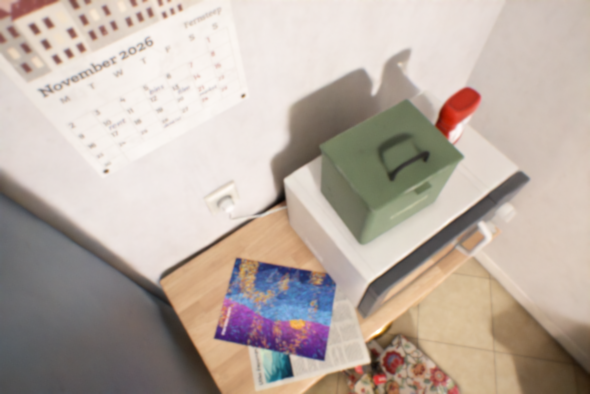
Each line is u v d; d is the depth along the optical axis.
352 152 0.693
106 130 0.603
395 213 0.724
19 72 0.466
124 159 0.670
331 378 1.702
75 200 0.678
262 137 0.877
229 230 1.121
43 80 0.490
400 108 0.735
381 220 0.709
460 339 1.757
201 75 0.635
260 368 0.933
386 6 0.798
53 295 0.503
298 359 0.939
